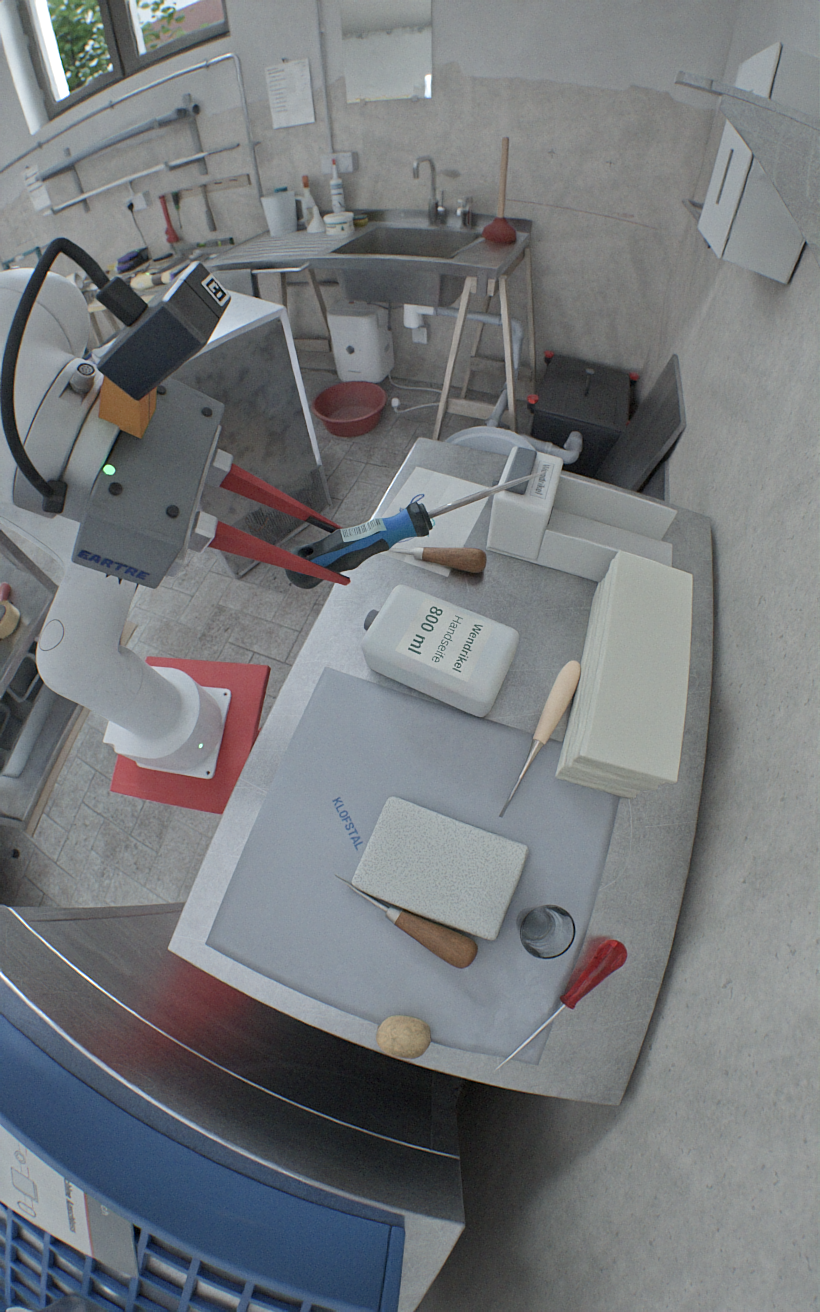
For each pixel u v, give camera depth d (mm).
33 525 328
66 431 139
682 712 387
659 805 440
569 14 577
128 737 496
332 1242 138
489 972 366
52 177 1170
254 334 1019
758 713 406
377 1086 376
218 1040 353
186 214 1556
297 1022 481
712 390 762
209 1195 149
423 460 688
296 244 1341
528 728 485
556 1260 188
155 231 1651
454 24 691
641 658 414
